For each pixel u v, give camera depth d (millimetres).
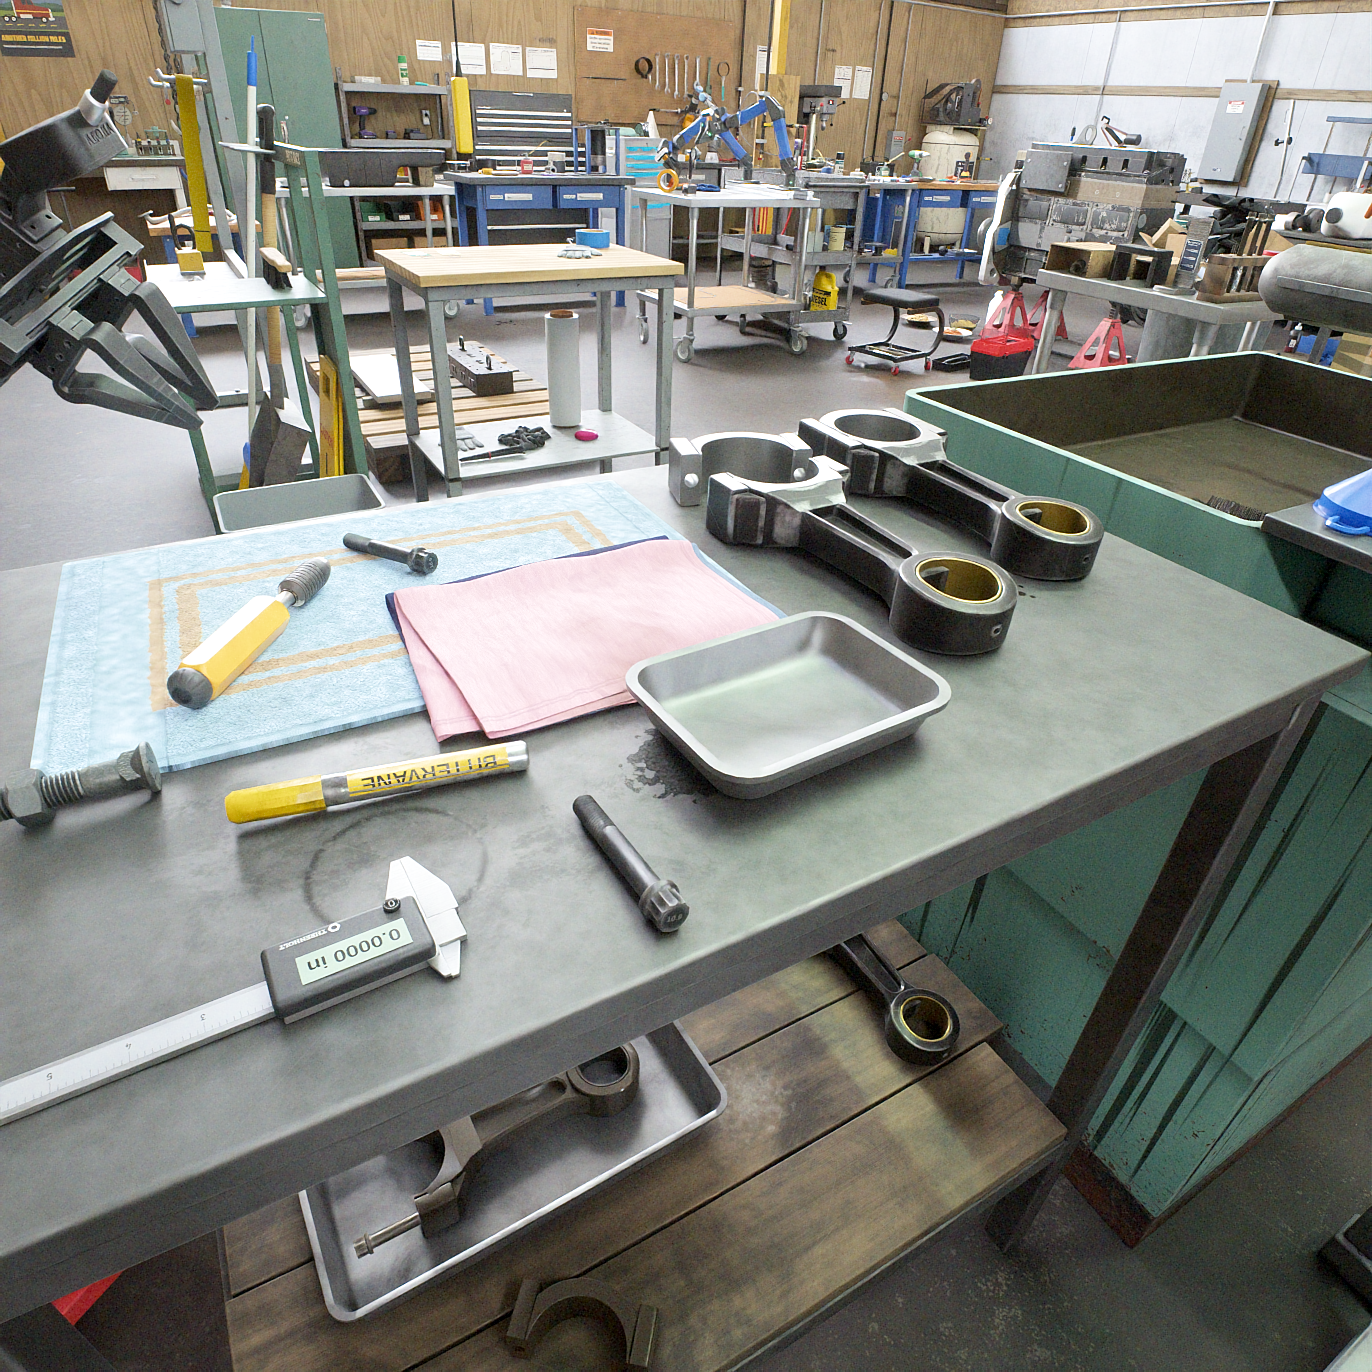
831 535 647
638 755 466
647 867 378
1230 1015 879
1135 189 4912
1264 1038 850
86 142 424
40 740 450
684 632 548
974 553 707
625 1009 349
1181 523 769
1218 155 7648
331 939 337
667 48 7729
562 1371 718
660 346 2703
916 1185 861
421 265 2375
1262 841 805
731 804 436
